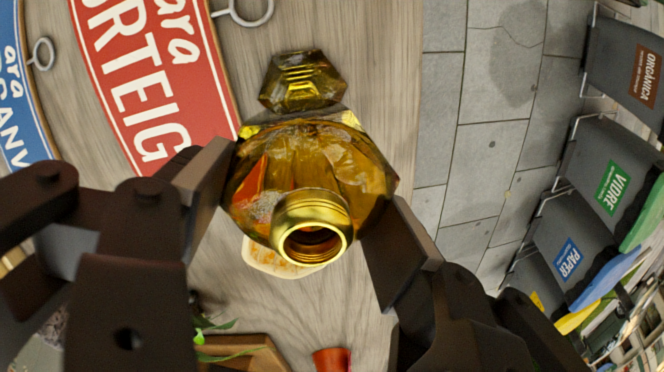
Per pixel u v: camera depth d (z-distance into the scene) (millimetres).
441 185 1237
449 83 964
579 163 1059
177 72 147
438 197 1277
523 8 804
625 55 637
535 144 1166
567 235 1128
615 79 729
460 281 55
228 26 144
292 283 283
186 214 50
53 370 882
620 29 620
